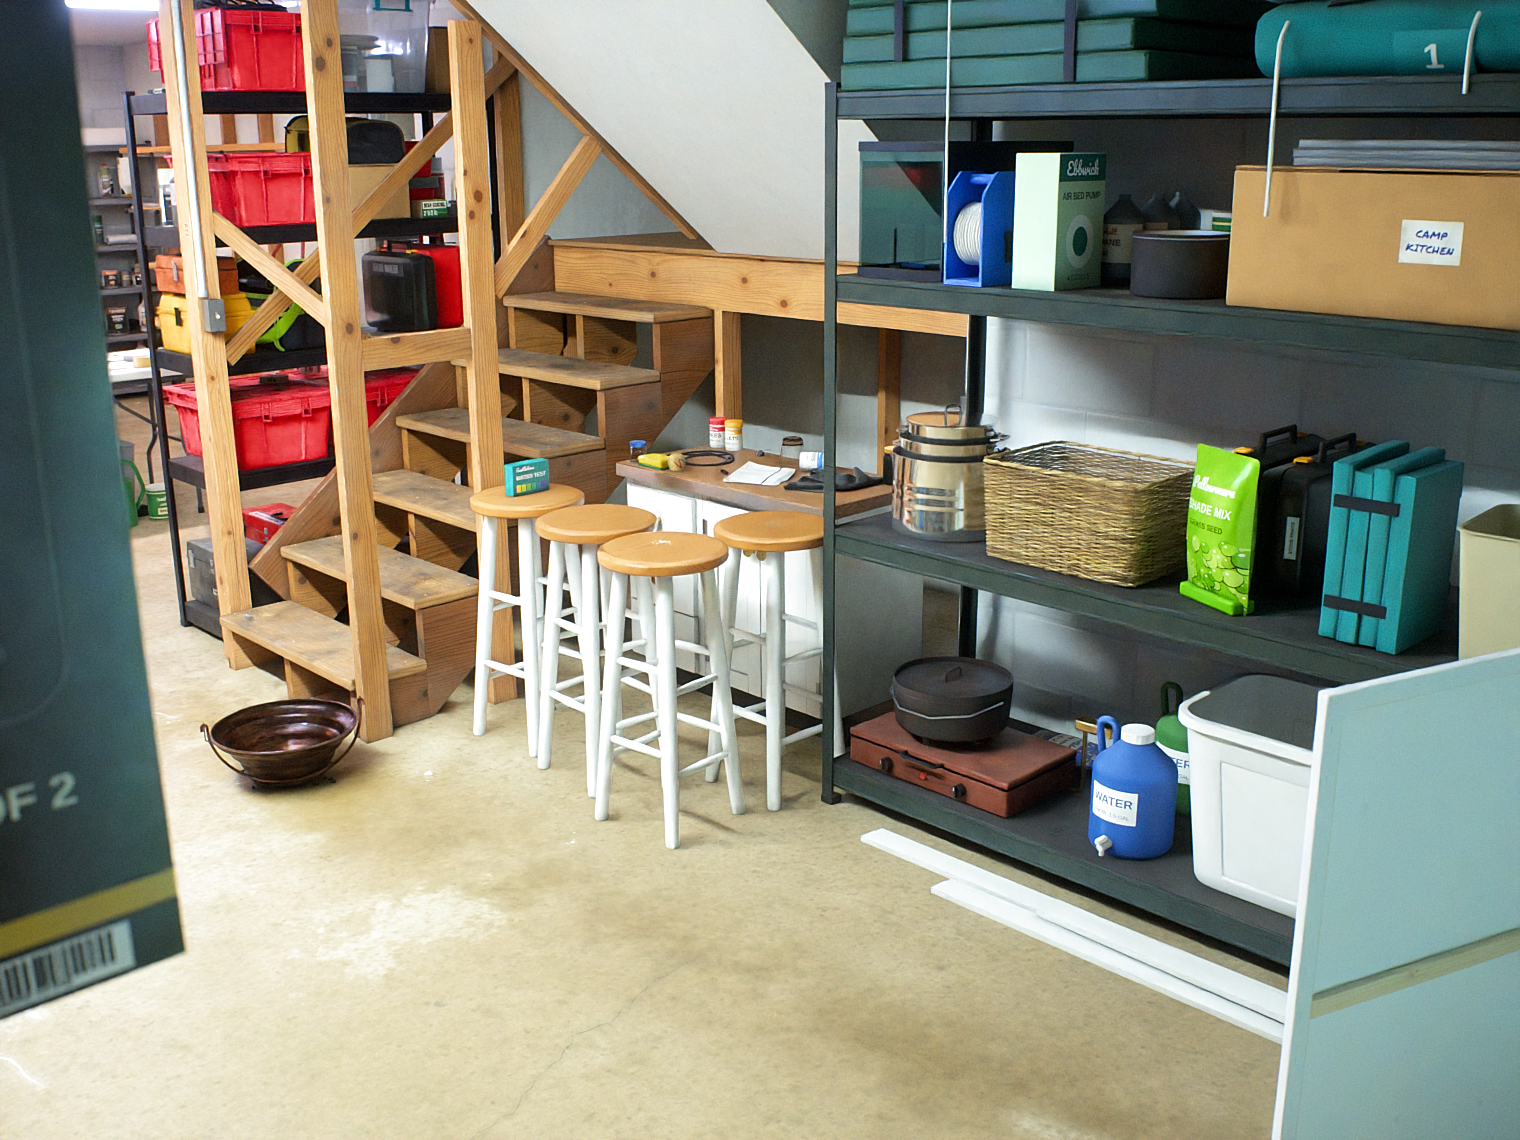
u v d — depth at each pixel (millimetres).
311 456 5281
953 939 3298
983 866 3630
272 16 4778
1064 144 3642
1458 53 2497
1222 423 3673
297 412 5171
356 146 5164
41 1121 2675
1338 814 2058
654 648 4082
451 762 4270
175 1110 2712
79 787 901
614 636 3749
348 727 4200
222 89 4847
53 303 835
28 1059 2862
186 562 6355
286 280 4410
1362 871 2109
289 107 4946
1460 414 3244
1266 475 3100
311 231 5092
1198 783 3208
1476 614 2680
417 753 4335
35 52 801
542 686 4151
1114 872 3343
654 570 3563
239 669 5036
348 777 4172
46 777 885
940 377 5628
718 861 3670
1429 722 2081
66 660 881
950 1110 2708
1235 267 2867
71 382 851
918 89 3299
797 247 4631
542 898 3494
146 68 10153
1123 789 3349
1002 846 3573
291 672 4709
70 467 860
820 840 3776
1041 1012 3013
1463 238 2545
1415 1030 2256
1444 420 3272
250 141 9243
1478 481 3244
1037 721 4288
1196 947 3248
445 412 5374
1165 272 3014
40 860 892
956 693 3742
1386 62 2597
